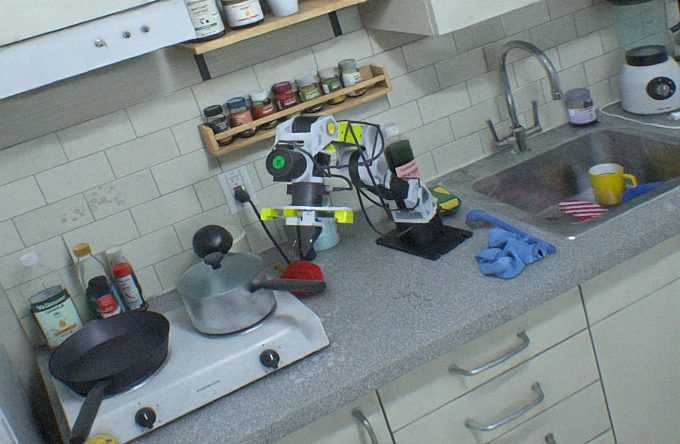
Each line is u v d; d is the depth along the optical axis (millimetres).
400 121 2067
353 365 1431
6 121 1683
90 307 1818
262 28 1642
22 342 1776
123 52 1453
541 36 2204
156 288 1875
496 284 1571
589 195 2172
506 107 2116
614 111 2280
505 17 2145
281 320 1502
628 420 1751
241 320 1480
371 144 1586
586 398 1686
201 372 1409
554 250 1627
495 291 1548
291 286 1395
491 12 1739
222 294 1457
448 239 1775
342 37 1959
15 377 1652
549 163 2138
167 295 1864
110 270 1822
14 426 1298
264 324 1503
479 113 2164
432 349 1446
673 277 1731
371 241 1875
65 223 1762
